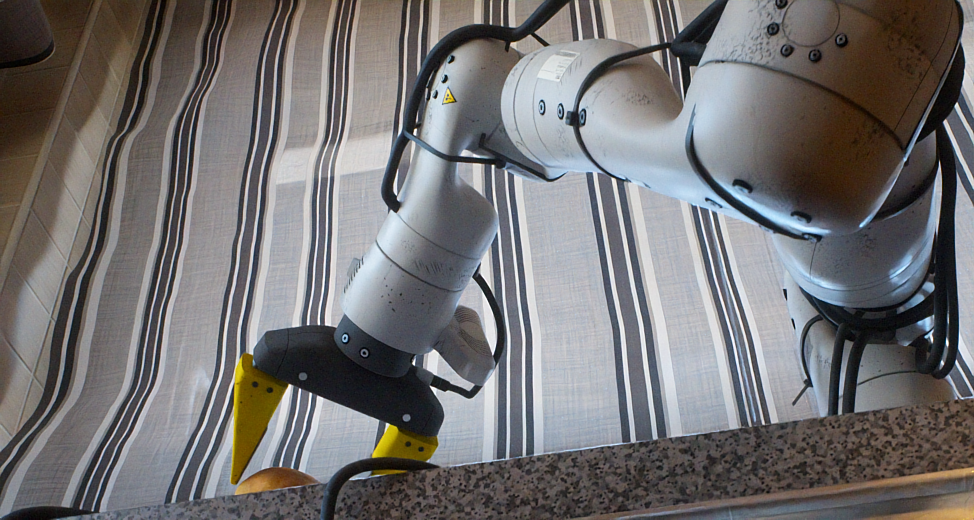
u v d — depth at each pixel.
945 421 0.464
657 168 0.481
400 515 0.475
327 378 0.778
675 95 0.557
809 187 0.412
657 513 0.442
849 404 0.659
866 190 0.420
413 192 0.722
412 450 0.834
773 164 0.410
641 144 0.481
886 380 0.742
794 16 0.407
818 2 0.404
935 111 0.464
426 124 0.707
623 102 0.527
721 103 0.418
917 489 0.437
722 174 0.430
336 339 0.779
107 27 1.690
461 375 0.774
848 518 0.402
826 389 0.777
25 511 0.497
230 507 0.491
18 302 1.335
